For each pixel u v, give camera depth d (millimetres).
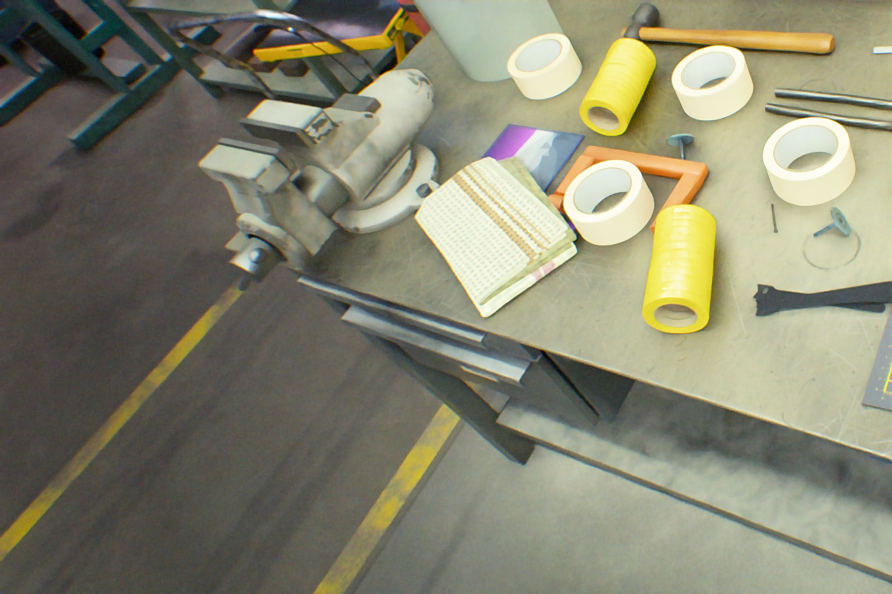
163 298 2695
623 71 1170
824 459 1509
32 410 2508
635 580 1642
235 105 3436
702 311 881
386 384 2173
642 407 1693
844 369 833
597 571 1676
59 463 2323
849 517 1427
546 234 1051
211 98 3539
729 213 1021
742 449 1568
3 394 2599
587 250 1048
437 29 1545
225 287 2641
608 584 1652
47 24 3378
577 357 940
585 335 957
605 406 1320
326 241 1132
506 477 1883
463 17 1548
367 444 2059
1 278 3056
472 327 1022
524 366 1181
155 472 2198
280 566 1895
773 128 1102
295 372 2298
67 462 2317
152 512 2109
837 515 1435
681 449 1605
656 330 933
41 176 3505
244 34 3590
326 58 3227
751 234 988
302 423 2166
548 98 1295
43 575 2073
